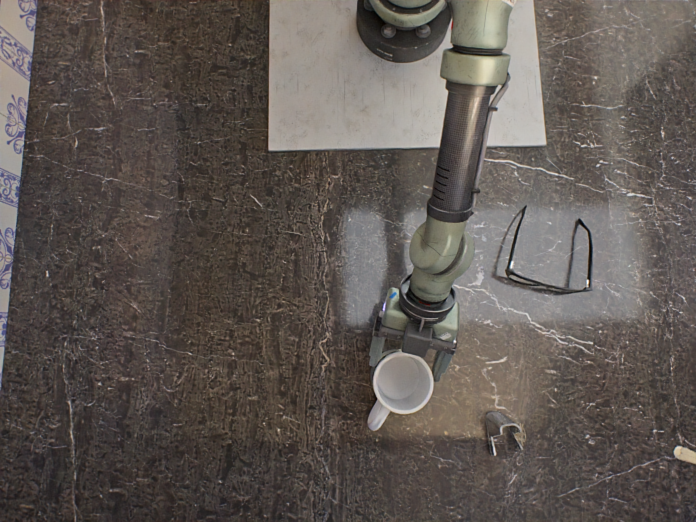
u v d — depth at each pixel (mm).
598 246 809
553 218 817
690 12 879
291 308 793
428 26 812
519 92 843
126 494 747
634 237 811
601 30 874
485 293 796
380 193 825
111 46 871
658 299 794
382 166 833
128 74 862
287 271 803
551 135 841
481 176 829
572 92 854
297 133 832
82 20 880
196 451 757
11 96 813
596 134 841
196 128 845
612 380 773
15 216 817
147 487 748
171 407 768
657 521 739
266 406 768
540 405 767
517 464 753
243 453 756
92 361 780
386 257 807
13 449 758
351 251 808
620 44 869
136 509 743
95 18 880
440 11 819
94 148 839
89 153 838
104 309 794
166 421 764
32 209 822
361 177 829
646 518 739
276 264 805
